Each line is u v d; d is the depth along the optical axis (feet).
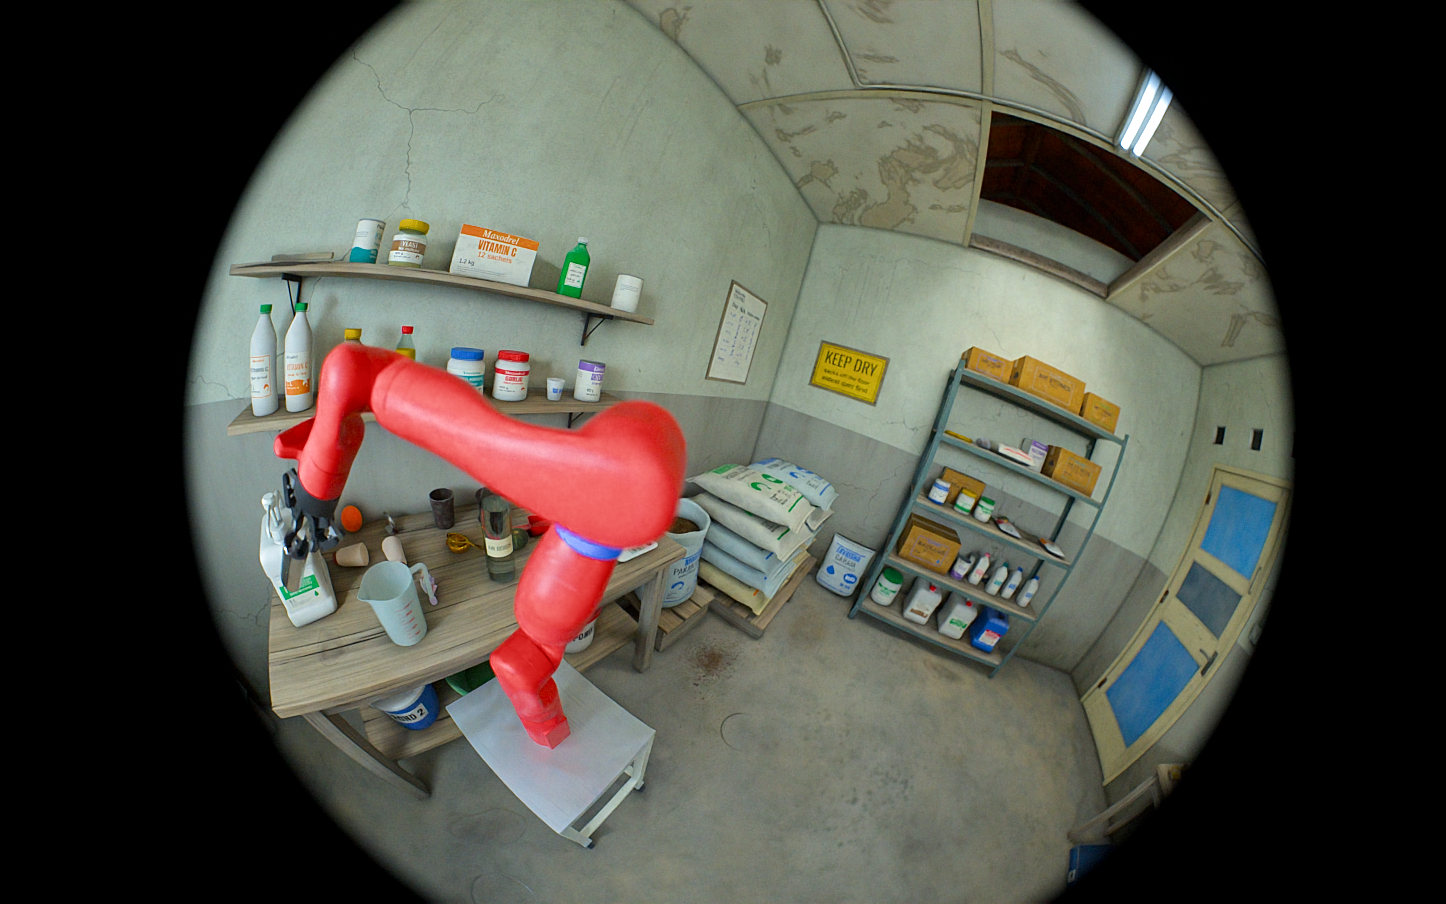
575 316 3.220
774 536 5.054
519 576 2.202
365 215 0.879
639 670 3.854
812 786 2.492
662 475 0.602
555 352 3.188
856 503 7.423
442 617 1.442
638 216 3.266
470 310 2.175
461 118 1.065
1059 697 3.378
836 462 7.621
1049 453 4.502
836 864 1.304
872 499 7.206
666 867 1.184
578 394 3.245
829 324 7.380
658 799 2.044
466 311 2.143
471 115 1.118
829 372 7.494
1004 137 4.104
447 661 1.186
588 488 0.564
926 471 5.302
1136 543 3.363
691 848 1.488
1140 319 2.961
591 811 1.629
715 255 4.705
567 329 3.202
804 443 8.025
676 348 4.868
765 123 3.702
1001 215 4.650
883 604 6.206
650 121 2.588
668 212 3.590
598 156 2.416
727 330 5.758
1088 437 4.258
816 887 1.003
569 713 1.526
